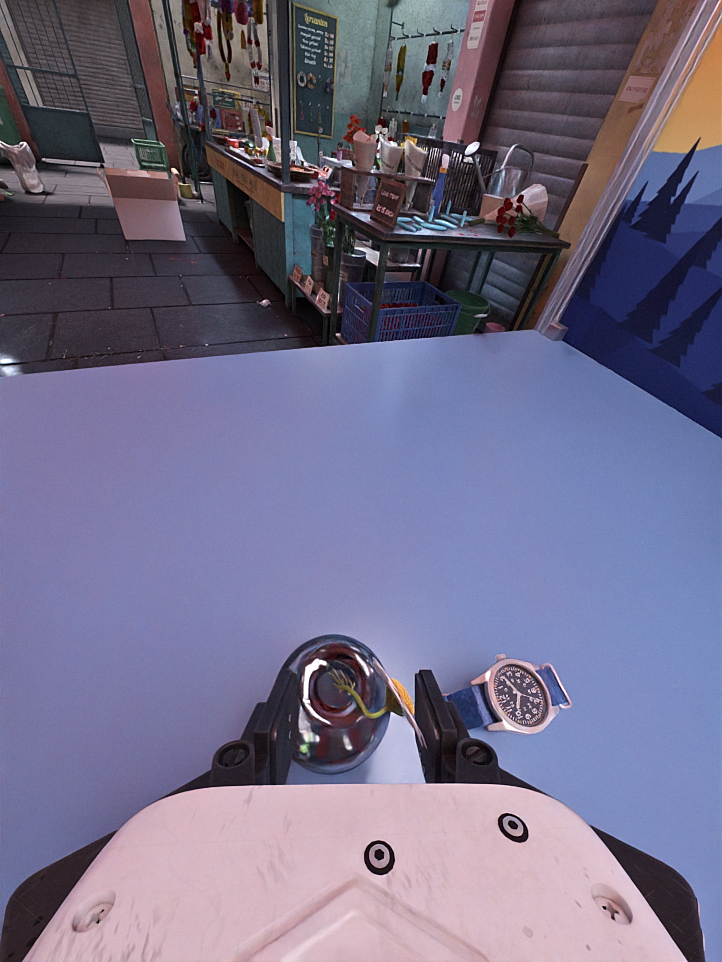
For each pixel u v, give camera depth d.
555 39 1.638
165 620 0.231
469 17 1.825
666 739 0.222
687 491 0.408
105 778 0.175
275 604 0.249
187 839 0.060
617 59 1.460
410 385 0.489
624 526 0.353
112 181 2.792
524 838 0.060
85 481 0.300
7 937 0.060
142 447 0.337
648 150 0.494
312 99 4.368
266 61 5.530
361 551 0.290
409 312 1.623
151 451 0.335
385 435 0.402
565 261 1.748
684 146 0.466
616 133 1.421
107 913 0.050
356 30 4.099
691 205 0.476
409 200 1.554
